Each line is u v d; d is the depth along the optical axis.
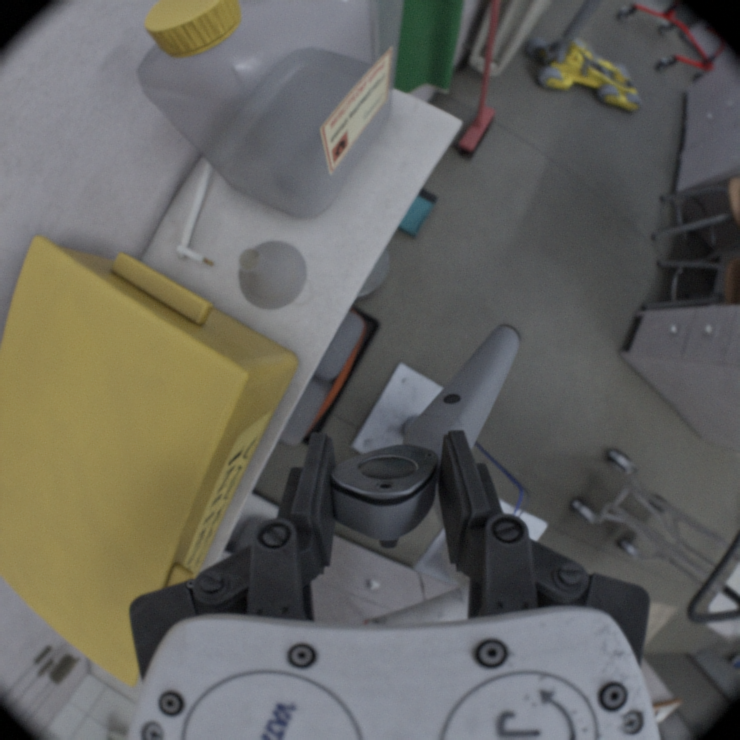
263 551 0.078
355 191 0.341
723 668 1.271
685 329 0.941
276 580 0.071
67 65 0.107
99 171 0.212
